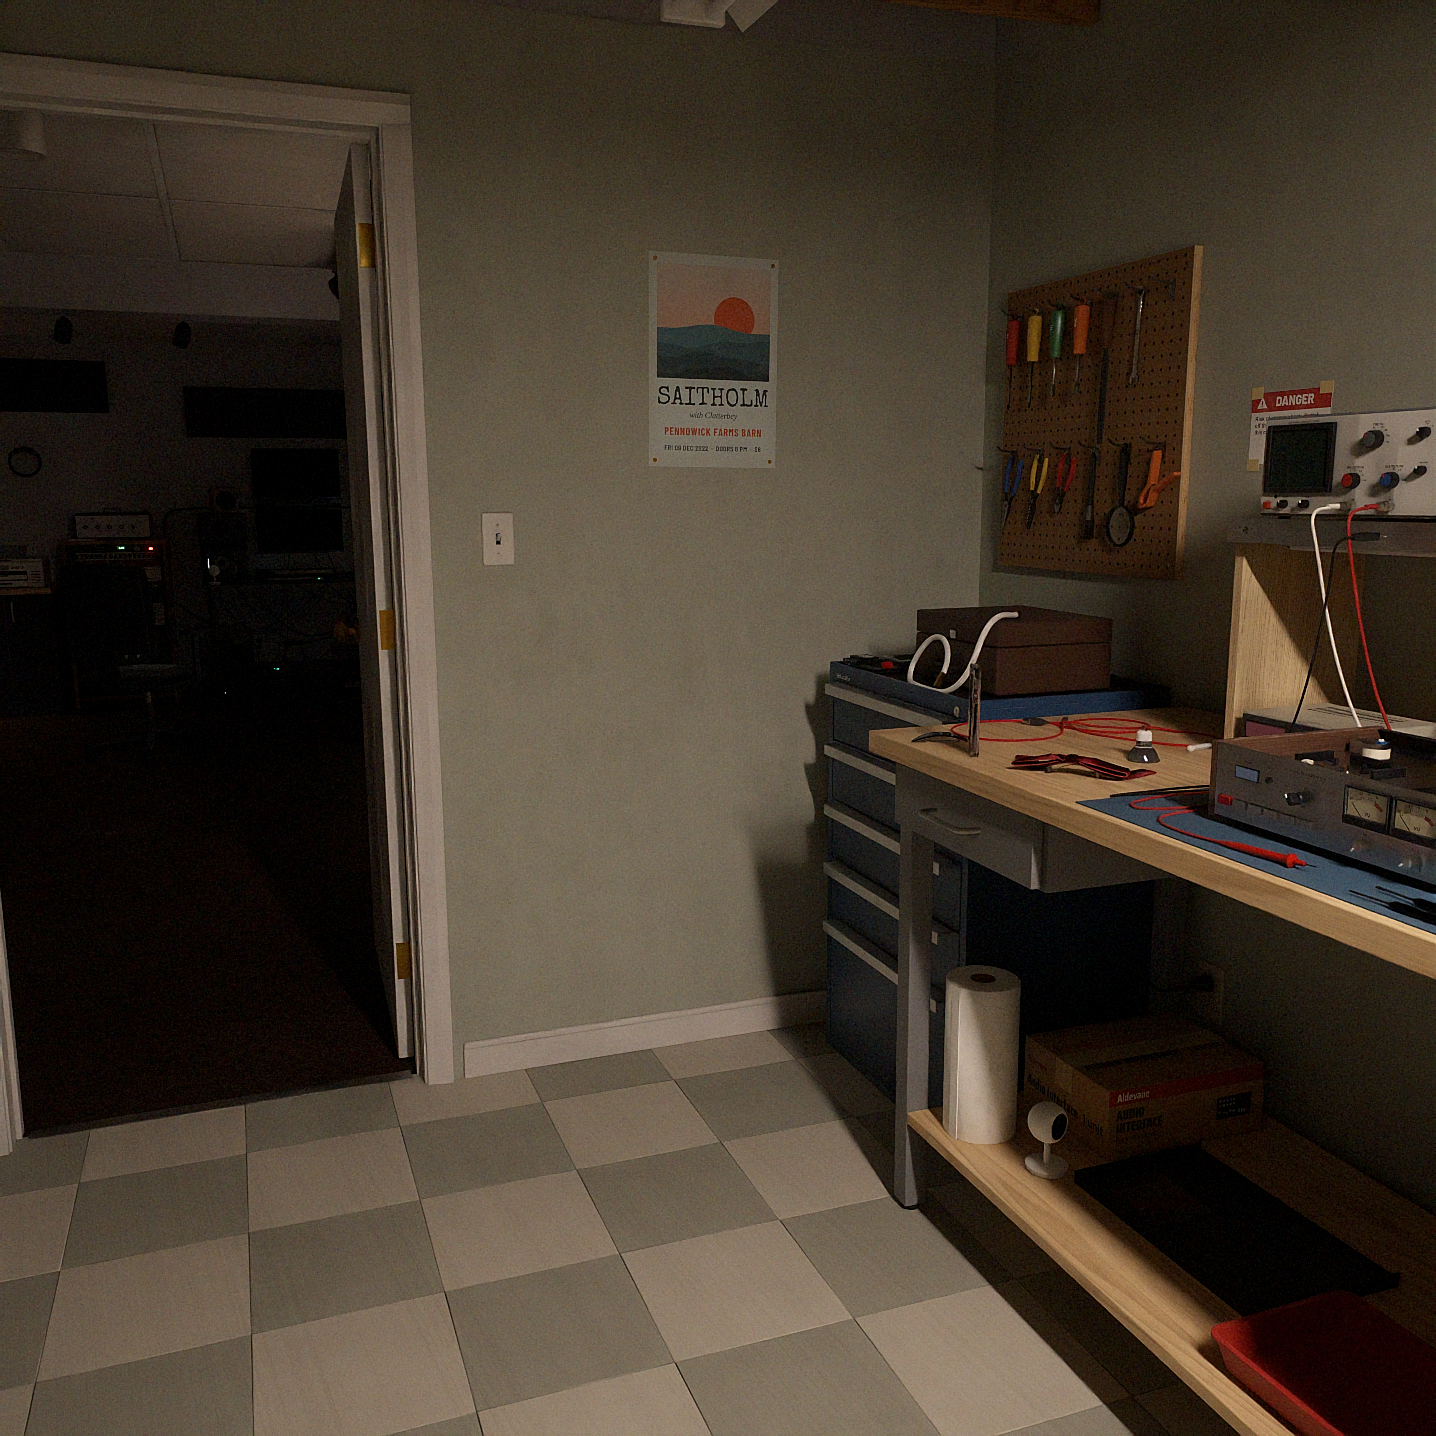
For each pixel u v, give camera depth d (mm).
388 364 2714
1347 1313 1764
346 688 8649
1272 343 2293
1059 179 2830
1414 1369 1671
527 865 2950
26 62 2368
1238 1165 2192
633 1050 3107
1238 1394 1648
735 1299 2164
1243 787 1606
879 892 2793
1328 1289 1857
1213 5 2378
